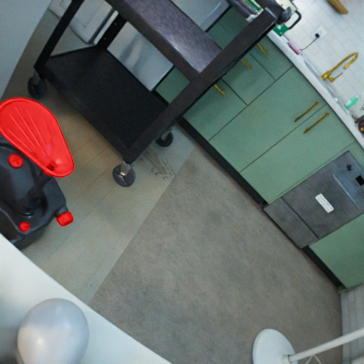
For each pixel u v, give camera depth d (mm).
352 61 1937
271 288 1940
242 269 1853
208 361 1311
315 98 1865
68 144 1491
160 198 1725
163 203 1718
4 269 295
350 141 1921
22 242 959
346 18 2039
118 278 1269
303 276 2305
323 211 2229
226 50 1105
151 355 352
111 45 2072
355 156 1956
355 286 2519
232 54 1105
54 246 1156
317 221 2282
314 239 2364
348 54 2160
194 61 1239
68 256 1173
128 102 1667
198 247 1706
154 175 1801
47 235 1160
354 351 2008
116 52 2089
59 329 241
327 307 2301
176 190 1858
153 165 1845
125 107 1622
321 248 2373
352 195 2100
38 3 878
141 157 1813
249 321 1635
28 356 226
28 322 242
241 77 1943
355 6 1967
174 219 1705
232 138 2162
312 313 2103
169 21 1352
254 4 1716
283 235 2445
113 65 1782
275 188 2247
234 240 1964
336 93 2338
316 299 2250
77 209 1324
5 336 257
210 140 2216
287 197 2263
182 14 1575
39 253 1097
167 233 1610
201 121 2167
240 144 2166
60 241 1185
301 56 2123
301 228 2351
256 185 2280
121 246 1373
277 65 1840
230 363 1381
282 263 2200
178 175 1955
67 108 1622
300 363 1705
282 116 1986
